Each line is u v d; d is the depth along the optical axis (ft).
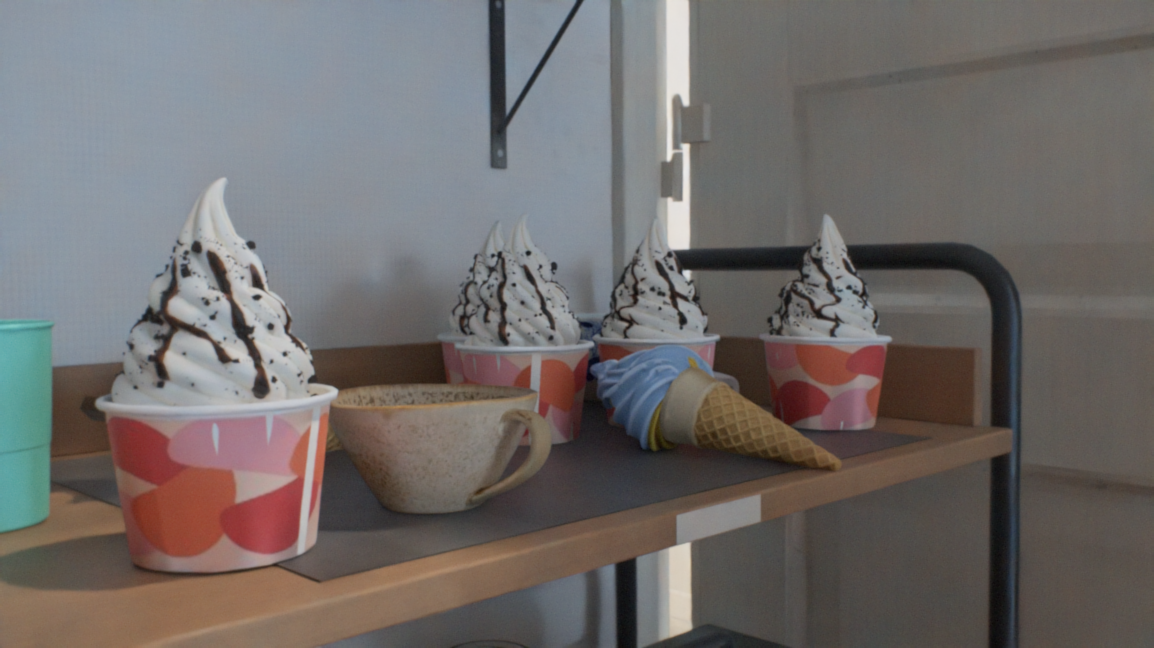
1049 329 3.042
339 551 1.553
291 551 1.508
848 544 3.544
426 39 3.262
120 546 1.606
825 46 3.515
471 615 3.448
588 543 1.657
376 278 3.162
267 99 2.905
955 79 3.248
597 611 3.849
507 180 3.500
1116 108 2.904
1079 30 2.951
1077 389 2.994
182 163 2.747
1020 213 3.099
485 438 1.737
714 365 3.300
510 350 2.415
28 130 2.492
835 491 2.135
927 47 3.266
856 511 3.518
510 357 2.428
